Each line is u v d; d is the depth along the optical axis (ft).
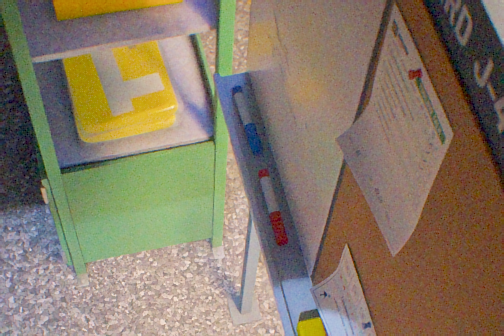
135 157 6.510
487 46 2.006
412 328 2.949
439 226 2.520
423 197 2.590
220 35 5.392
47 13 5.493
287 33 3.828
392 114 2.704
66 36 5.415
